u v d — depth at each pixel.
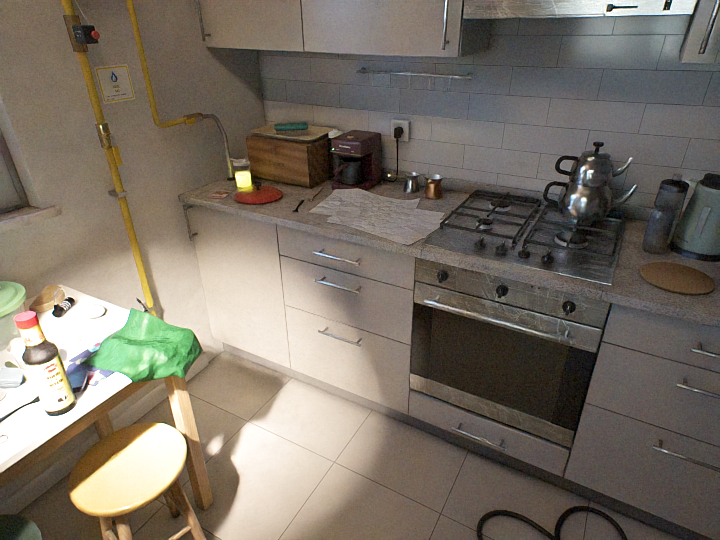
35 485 1.807
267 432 2.074
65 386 1.143
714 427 1.387
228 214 2.008
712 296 1.318
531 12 1.398
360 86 2.104
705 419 1.389
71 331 1.458
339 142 1.992
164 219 2.040
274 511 1.754
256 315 2.205
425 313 1.711
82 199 1.717
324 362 2.109
